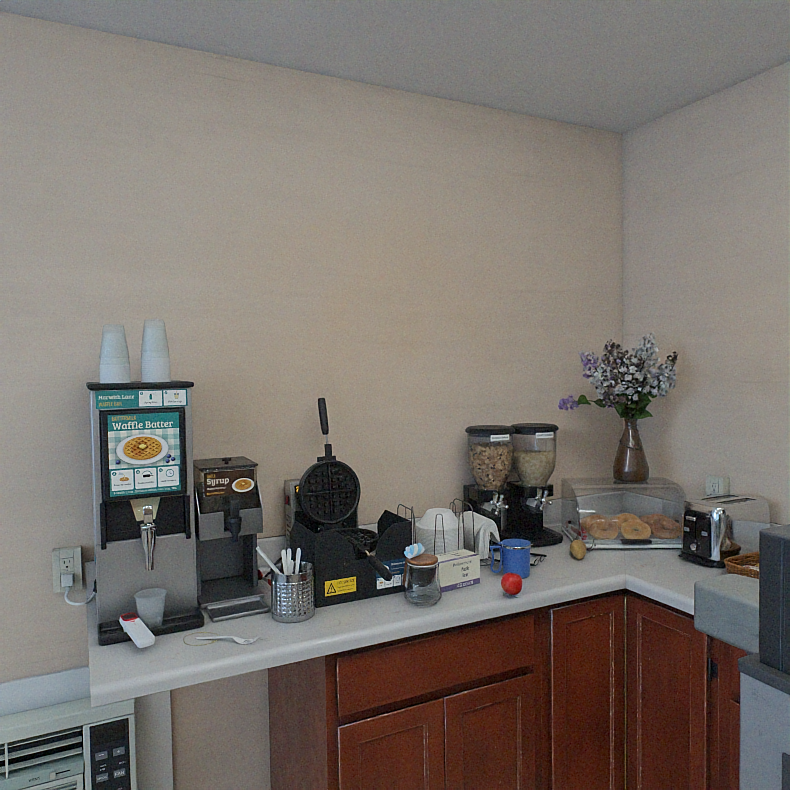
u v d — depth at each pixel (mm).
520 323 2509
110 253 1859
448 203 2350
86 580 1837
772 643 820
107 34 1839
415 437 2318
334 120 2148
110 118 1848
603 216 2681
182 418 1659
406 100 2263
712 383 2367
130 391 1614
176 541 1674
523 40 1920
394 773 1663
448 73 2130
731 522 2009
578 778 1943
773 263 2147
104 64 1838
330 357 2165
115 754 1806
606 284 2699
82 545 1848
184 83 1935
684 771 1827
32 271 1773
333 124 2147
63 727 1750
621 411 2380
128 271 1881
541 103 2386
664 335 2552
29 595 1792
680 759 1839
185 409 1675
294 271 2102
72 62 1802
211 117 1972
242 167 2018
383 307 2247
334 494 2034
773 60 2072
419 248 2303
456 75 2145
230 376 2020
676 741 1849
